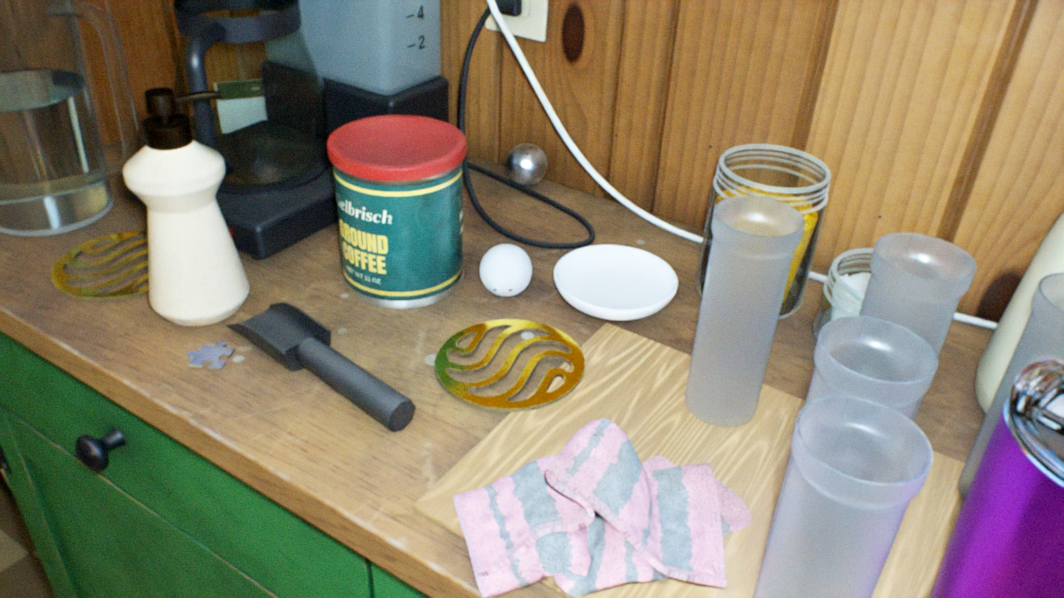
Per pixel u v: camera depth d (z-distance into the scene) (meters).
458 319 0.675
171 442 0.645
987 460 0.351
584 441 0.471
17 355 0.745
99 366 0.609
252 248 0.719
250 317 0.665
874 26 0.657
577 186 0.883
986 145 0.651
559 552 0.448
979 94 0.637
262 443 0.549
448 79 0.914
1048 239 0.554
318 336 0.612
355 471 0.532
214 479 0.631
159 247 0.619
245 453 0.542
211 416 0.569
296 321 0.643
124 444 0.697
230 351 0.625
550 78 0.842
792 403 0.600
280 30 0.705
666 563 0.451
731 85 0.742
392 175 0.618
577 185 0.882
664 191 0.827
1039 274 0.550
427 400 0.591
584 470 0.458
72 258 0.720
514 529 0.469
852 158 0.711
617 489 0.458
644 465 0.537
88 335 0.638
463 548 0.485
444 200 0.652
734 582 0.469
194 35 0.648
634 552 0.448
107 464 0.679
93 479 0.779
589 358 0.634
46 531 0.938
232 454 0.550
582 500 0.456
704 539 0.474
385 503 0.511
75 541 0.922
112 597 0.938
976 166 0.663
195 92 0.593
